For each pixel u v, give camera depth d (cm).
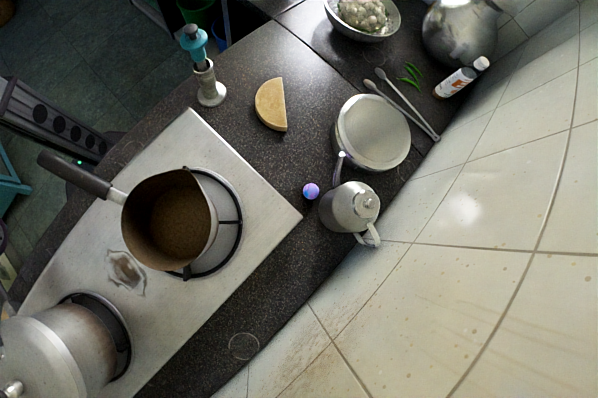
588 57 21.5
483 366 13.3
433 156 56.2
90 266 36.0
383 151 51.2
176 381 45.2
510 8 39.3
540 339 11.1
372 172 54.0
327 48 58.9
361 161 50.1
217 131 52.1
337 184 48.1
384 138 51.5
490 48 50.3
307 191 51.0
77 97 118.3
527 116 30.0
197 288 39.4
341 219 43.3
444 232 30.8
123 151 47.9
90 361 25.2
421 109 62.1
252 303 50.1
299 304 51.7
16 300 38.7
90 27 122.2
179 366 45.7
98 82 121.7
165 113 50.3
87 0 122.5
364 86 59.5
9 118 36.7
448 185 39.3
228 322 48.8
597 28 21.4
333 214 44.3
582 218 13.3
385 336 24.9
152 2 117.7
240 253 41.2
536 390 8.9
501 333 14.1
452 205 33.8
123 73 125.2
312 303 49.0
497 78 53.8
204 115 51.8
